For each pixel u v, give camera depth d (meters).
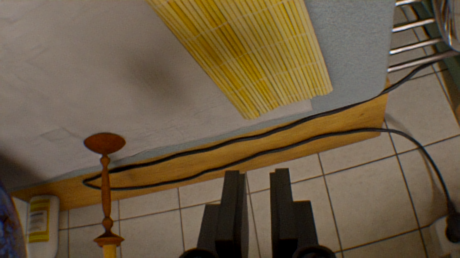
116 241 0.418
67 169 0.549
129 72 0.368
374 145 0.680
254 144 0.619
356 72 0.430
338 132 0.623
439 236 0.528
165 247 0.709
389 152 0.665
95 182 0.673
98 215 0.787
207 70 0.368
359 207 0.637
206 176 0.717
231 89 0.401
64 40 0.311
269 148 0.643
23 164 0.515
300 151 0.677
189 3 0.284
